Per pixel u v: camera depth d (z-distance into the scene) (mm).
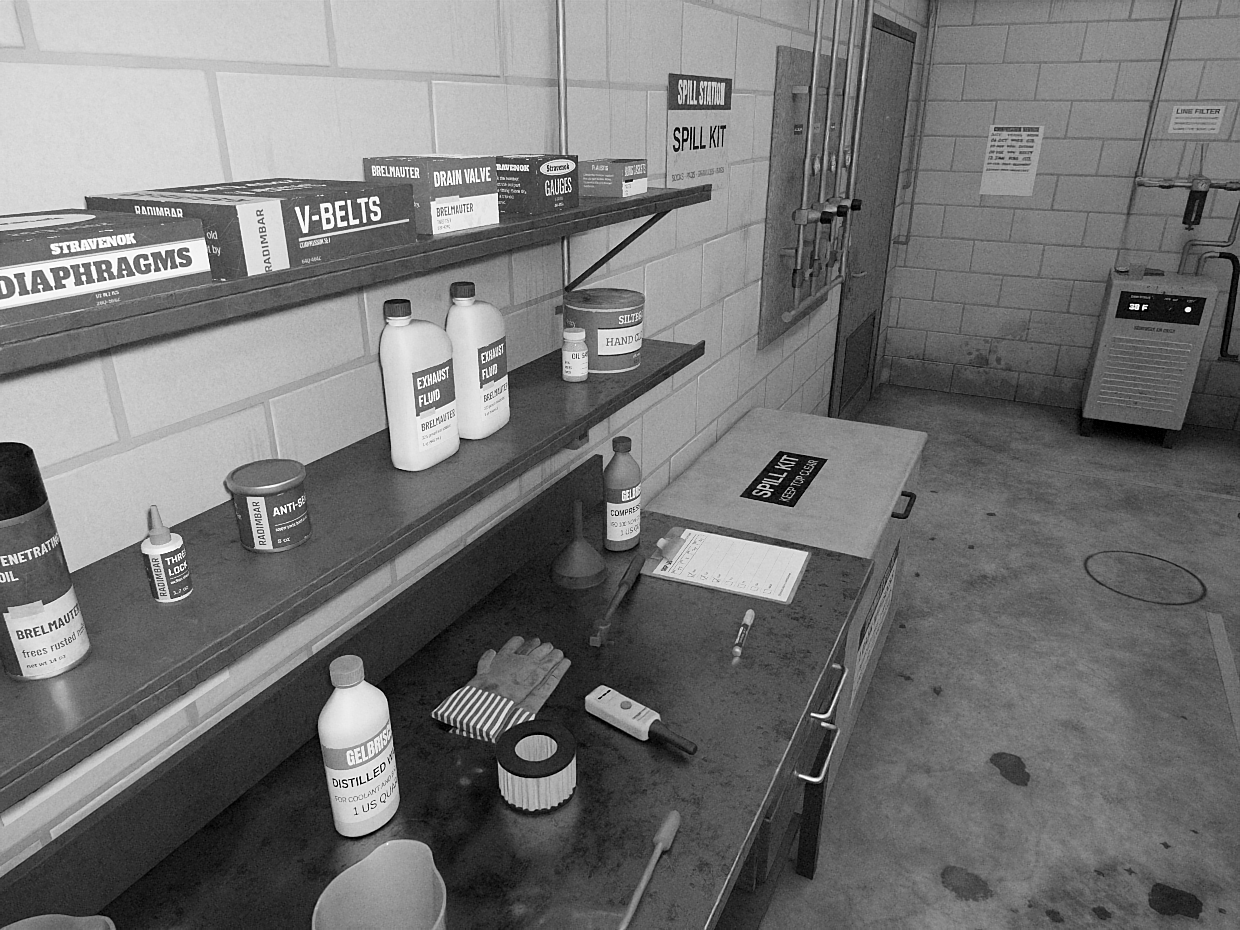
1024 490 4325
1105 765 2514
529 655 1456
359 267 871
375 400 1353
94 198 828
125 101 916
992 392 5686
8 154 824
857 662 2358
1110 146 4922
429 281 1419
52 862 952
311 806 1173
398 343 1117
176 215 793
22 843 961
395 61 1260
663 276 2280
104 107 897
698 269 2500
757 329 3133
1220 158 4715
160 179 967
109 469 973
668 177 2189
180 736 1131
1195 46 4597
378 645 1405
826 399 4462
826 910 2057
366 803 1106
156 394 1010
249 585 906
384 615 1405
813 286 3405
